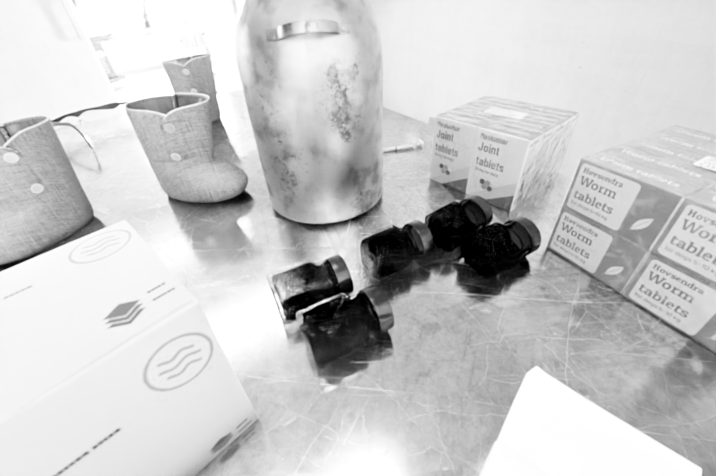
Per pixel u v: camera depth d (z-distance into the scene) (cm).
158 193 52.9
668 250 26.3
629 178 27.2
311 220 41.9
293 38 30.0
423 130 66.4
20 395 12.9
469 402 24.1
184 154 45.2
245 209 47.3
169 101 47.6
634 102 117.2
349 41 31.3
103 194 53.9
